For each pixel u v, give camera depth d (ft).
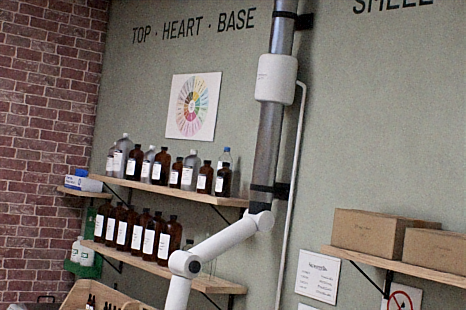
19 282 13.845
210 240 8.890
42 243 14.048
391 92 8.300
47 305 13.426
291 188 9.392
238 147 10.538
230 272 10.358
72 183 13.600
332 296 8.654
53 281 14.215
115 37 14.174
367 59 8.662
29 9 13.640
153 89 12.737
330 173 8.951
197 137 11.390
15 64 13.558
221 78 11.085
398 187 8.062
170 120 12.106
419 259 6.837
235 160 10.562
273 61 9.237
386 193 8.192
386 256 7.156
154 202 12.277
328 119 9.086
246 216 9.411
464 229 7.316
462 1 7.648
